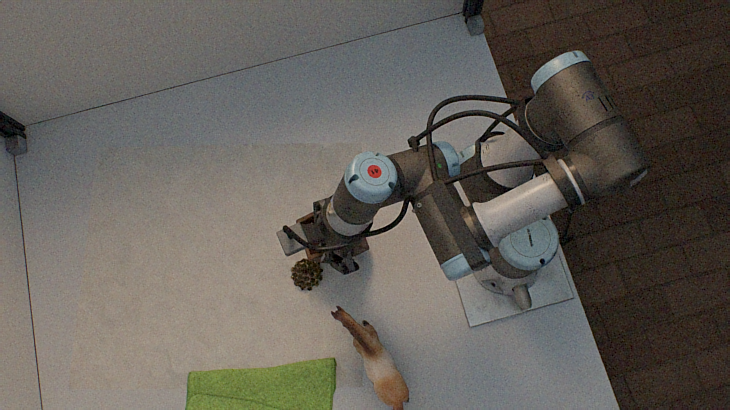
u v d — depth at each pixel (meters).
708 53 1.919
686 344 1.683
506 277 0.961
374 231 0.791
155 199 1.111
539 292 1.031
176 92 1.168
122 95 1.150
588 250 1.763
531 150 0.779
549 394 0.997
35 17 0.883
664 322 1.704
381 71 1.165
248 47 1.109
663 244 1.760
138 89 1.145
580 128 0.674
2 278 1.007
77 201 1.115
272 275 1.066
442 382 1.008
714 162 1.823
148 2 0.918
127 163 1.132
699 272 1.735
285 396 1.005
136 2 0.911
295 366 1.010
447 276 0.720
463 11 1.177
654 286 1.731
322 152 1.125
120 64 1.052
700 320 1.699
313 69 1.172
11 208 1.089
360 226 0.770
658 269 1.741
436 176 0.720
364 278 1.059
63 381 1.029
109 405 1.016
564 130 0.693
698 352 1.679
